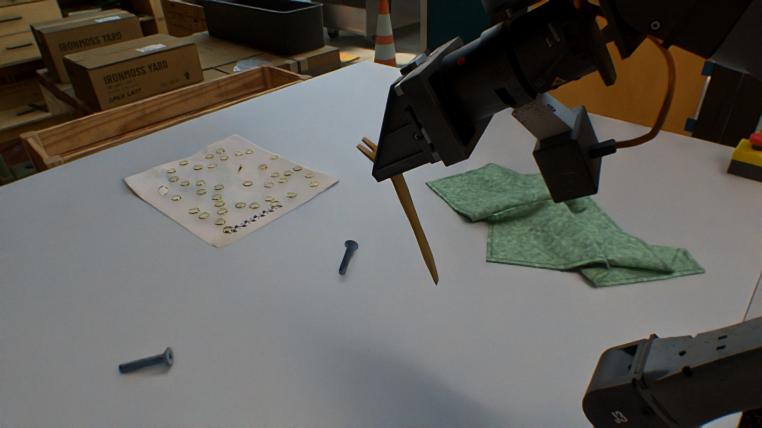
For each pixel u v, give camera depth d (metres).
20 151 3.175
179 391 0.591
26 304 0.734
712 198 0.903
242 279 0.764
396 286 0.736
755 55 0.246
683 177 0.973
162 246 0.848
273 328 0.674
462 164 1.058
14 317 0.710
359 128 1.246
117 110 1.588
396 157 0.420
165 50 1.883
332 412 0.559
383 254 0.803
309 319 0.685
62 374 0.618
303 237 0.853
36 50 3.193
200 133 1.264
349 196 0.964
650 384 0.380
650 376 0.382
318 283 0.749
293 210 0.929
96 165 1.131
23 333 0.682
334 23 5.015
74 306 0.726
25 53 3.156
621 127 1.188
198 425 0.551
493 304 0.695
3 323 0.700
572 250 0.758
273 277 0.765
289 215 0.915
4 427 0.555
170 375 0.612
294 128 1.264
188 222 0.904
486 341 0.638
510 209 0.839
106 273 0.790
